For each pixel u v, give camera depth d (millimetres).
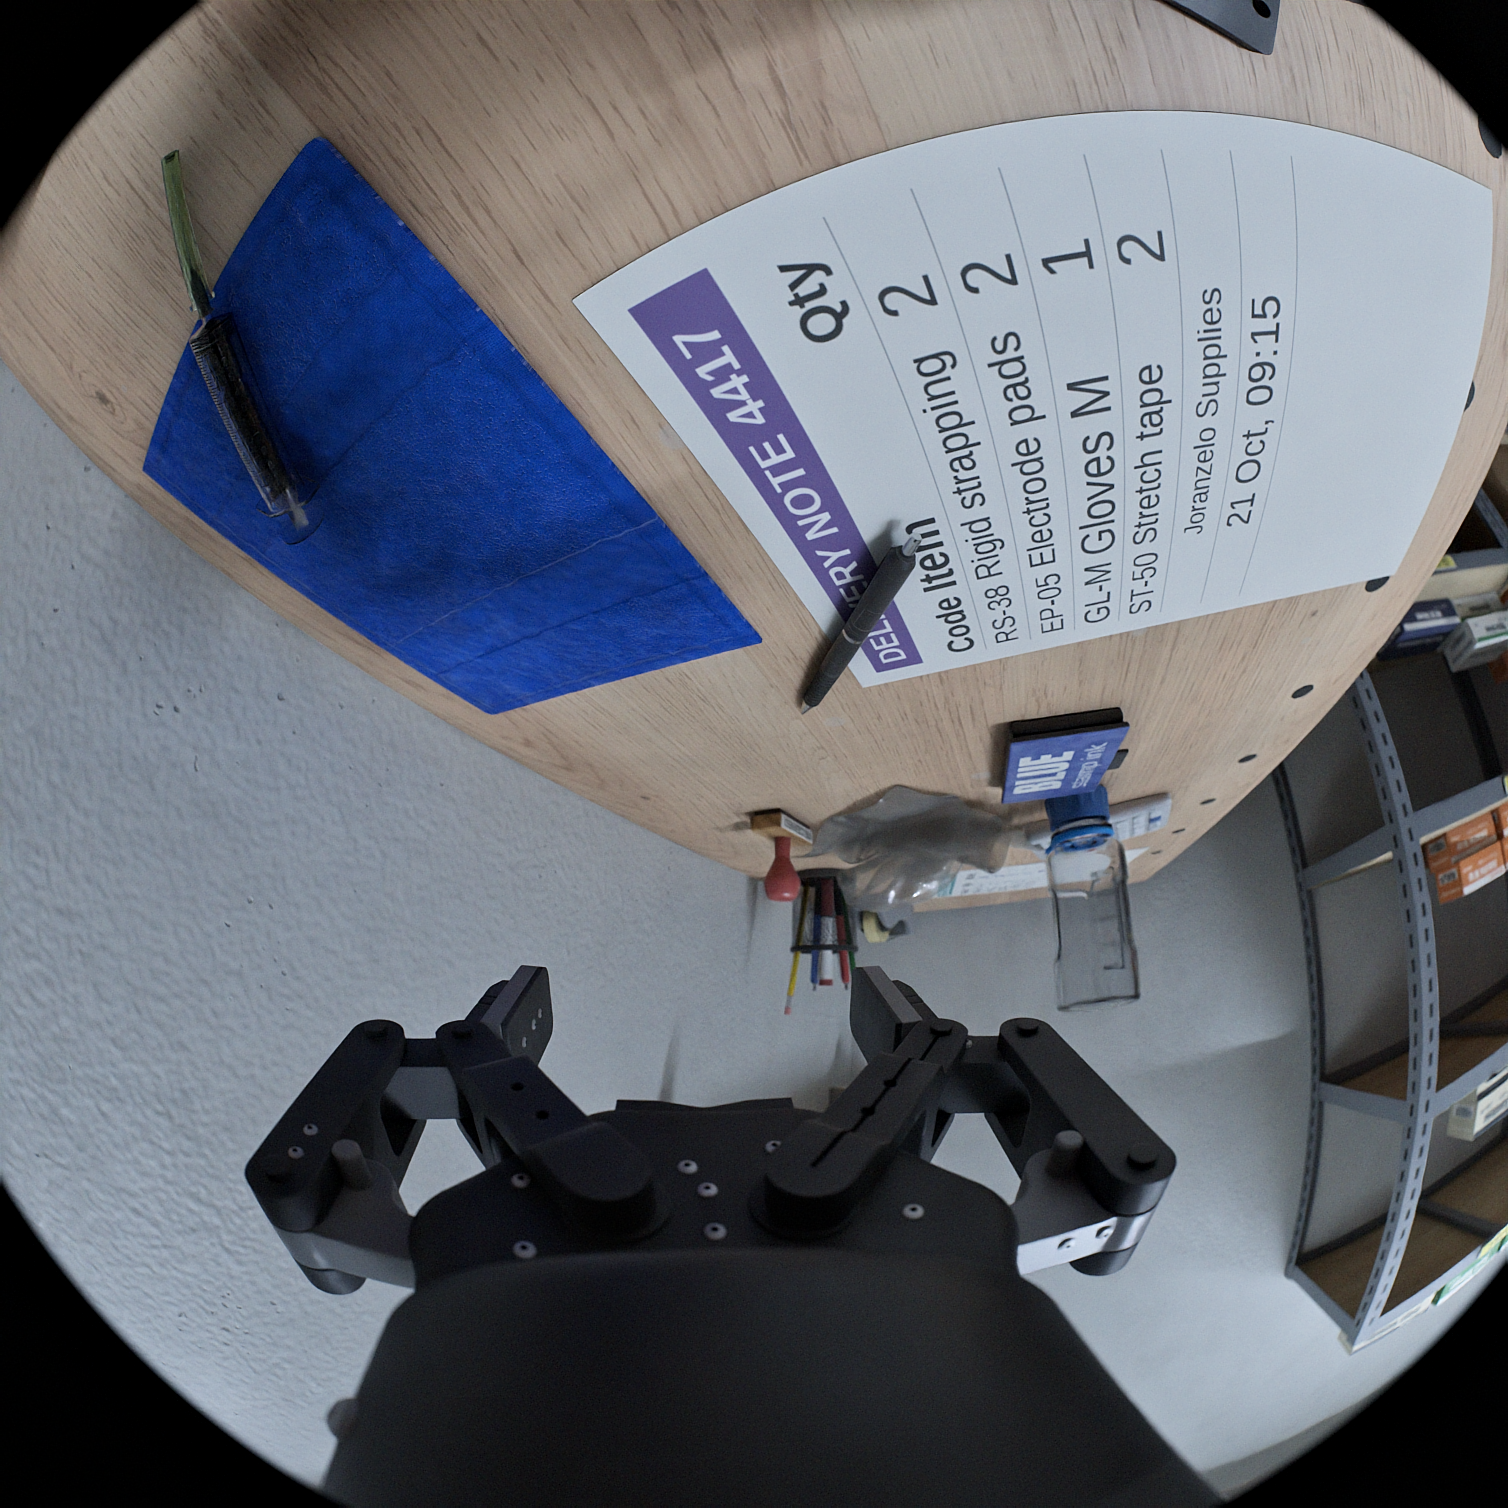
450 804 319
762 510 176
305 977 196
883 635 236
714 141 76
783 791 412
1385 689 799
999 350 120
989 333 116
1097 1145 60
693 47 55
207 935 151
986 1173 775
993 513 172
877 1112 71
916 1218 52
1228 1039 707
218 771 176
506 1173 55
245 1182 109
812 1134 64
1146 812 434
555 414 138
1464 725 641
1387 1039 509
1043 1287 593
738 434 149
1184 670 252
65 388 58
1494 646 477
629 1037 429
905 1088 78
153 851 134
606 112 67
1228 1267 437
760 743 338
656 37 52
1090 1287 553
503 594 210
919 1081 79
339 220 71
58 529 85
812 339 122
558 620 226
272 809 203
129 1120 67
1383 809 491
